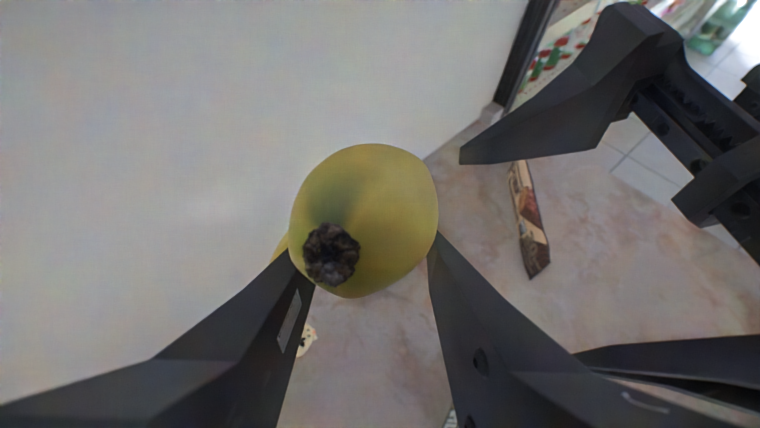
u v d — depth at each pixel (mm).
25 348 253
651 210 486
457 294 83
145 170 226
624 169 1679
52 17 149
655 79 142
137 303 305
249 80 236
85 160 197
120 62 177
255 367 67
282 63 246
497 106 570
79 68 167
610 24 127
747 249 116
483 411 71
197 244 308
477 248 454
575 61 135
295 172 338
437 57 380
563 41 966
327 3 239
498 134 133
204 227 300
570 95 129
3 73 150
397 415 350
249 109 252
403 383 366
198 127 233
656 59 125
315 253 67
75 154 191
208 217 296
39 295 233
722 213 121
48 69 160
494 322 71
